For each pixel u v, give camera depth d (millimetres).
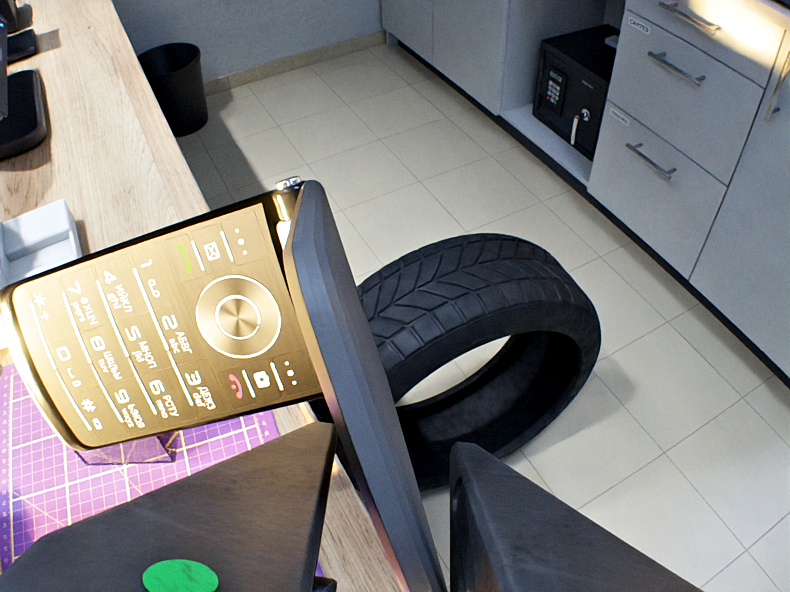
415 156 2248
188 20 2348
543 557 66
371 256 1913
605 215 1996
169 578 50
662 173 1538
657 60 1397
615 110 1662
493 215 2019
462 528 87
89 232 655
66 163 748
